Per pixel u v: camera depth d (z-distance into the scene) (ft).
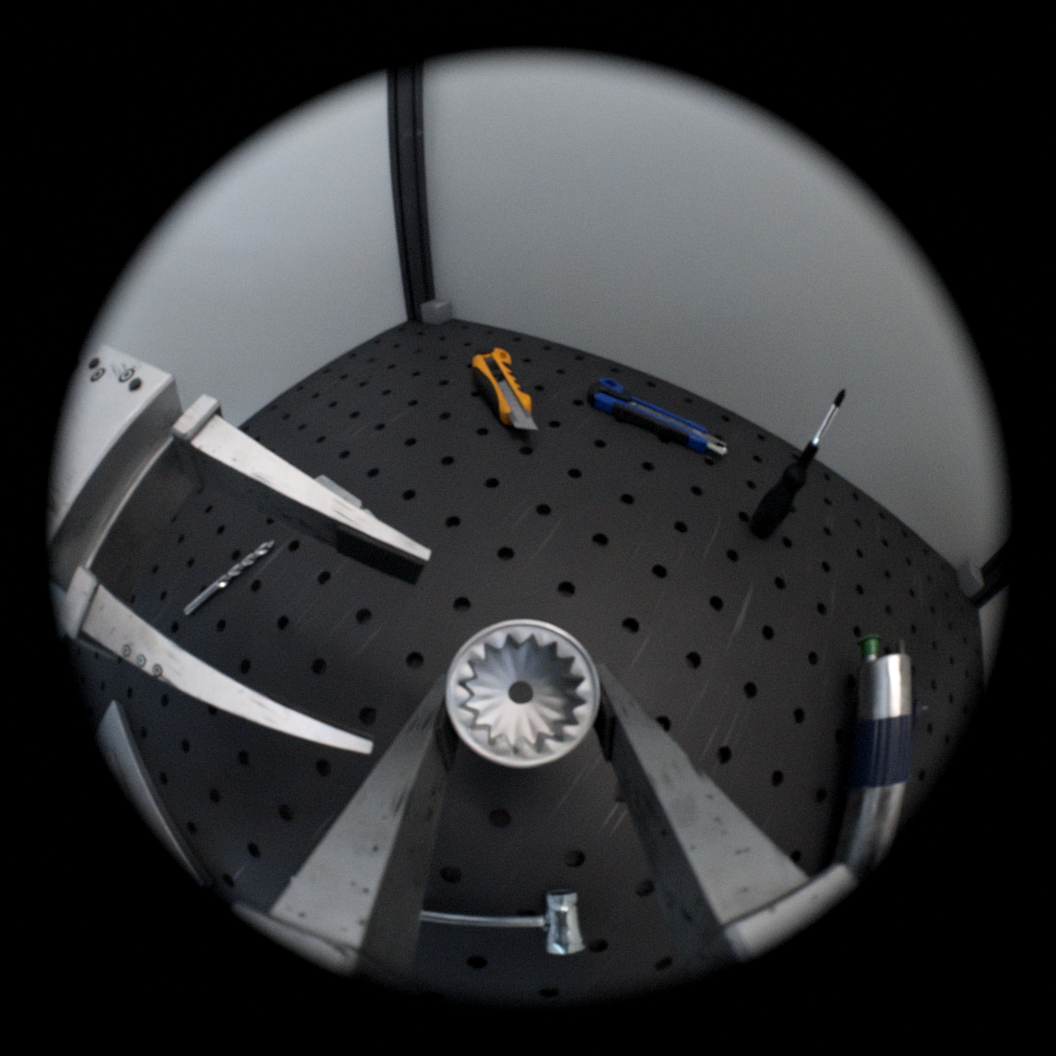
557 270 1.306
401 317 1.785
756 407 1.236
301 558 0.869
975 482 0.612
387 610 0.796
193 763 0.483
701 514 0.983
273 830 0.444
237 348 1.067
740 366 1.164
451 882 0.445
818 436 0.657
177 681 0.190
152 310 0.607
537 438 1.153
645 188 0.838
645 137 0.661
